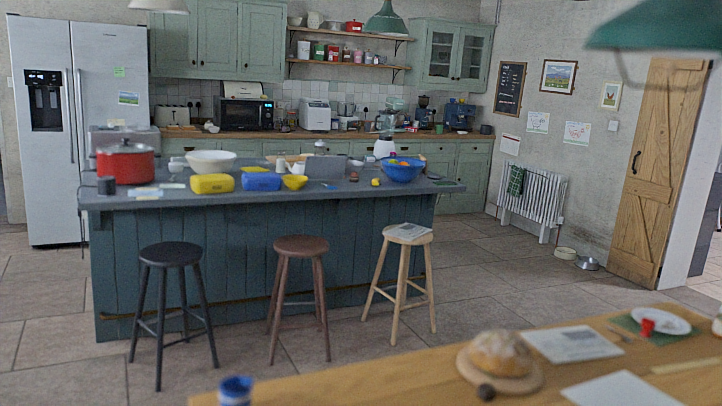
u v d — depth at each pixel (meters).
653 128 4.153
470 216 5.976
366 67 5.699
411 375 1.573
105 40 3.897
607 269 4.597
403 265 3.104
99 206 2.442
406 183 3.278
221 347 2.996
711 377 1.684
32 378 2.604
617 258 4.480
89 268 3.887
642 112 4.225
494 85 5.943
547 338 1.837
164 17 4.445
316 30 5.132
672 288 4.344
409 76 5.814
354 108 5.556
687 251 4.302
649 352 1.810
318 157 3.037
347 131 5.350
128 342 2.975
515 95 5.628
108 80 3.978
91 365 2.742
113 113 4.054
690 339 1.923
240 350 2.981
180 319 3.076
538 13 5.293
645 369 1.702
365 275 3.550
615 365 1.712
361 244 3.468
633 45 1.064
